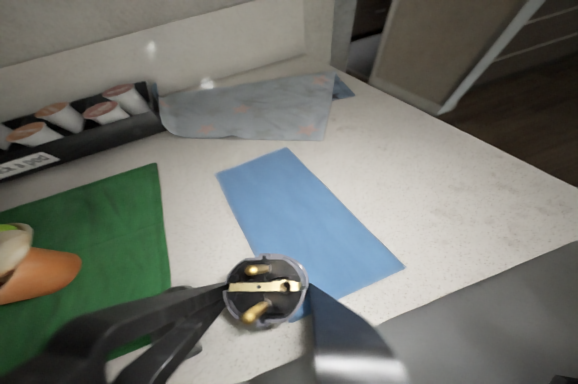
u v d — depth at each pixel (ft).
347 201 0.559
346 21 1.189
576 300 0.570
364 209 0.537
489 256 0.428
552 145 3.765
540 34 3.878
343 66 1.468
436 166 0.587
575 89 4.578
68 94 0.987
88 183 0.765
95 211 0.670
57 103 0.923
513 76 5.152
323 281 0.439
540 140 3.872
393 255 0.454
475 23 3.248
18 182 0.842
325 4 1.075
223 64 1.113
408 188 0.556
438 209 0.507
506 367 0.512
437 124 0.691
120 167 0.803
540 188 0.502
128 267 0.531
